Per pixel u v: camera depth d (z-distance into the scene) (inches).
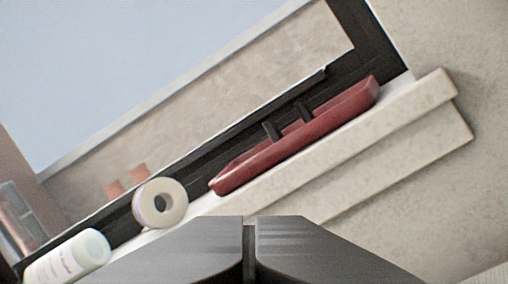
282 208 29.31
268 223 4.54
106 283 3.59
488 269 27.17
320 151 27.69
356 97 27.67
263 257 3.95
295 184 28.24
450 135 27.06
